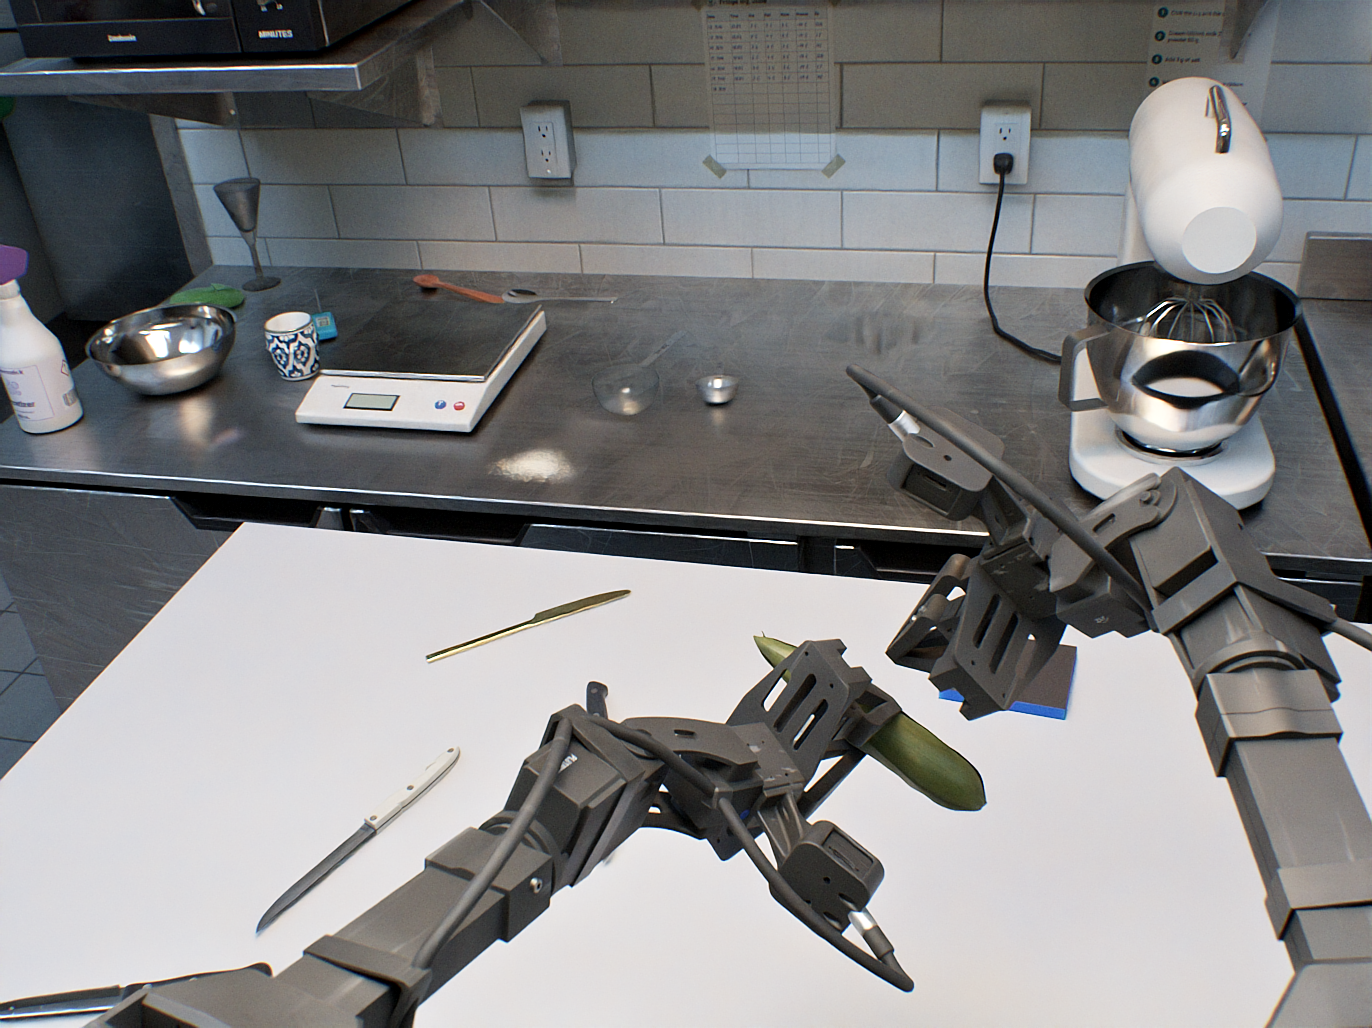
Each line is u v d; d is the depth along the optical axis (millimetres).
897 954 1024
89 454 1803
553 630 1404
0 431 1881
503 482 1667
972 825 1132
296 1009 468
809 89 2015
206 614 1469
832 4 1942
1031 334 1929
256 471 1732
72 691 2026
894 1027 969
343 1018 465
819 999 994
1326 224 1952
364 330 1967
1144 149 1438
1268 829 487
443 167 2226
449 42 2104
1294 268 1999
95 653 1965
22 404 1837
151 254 3999
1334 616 589
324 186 2295
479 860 572
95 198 3934
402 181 2257
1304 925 456
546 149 2112
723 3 1973
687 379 1876
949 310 2017
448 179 2236
